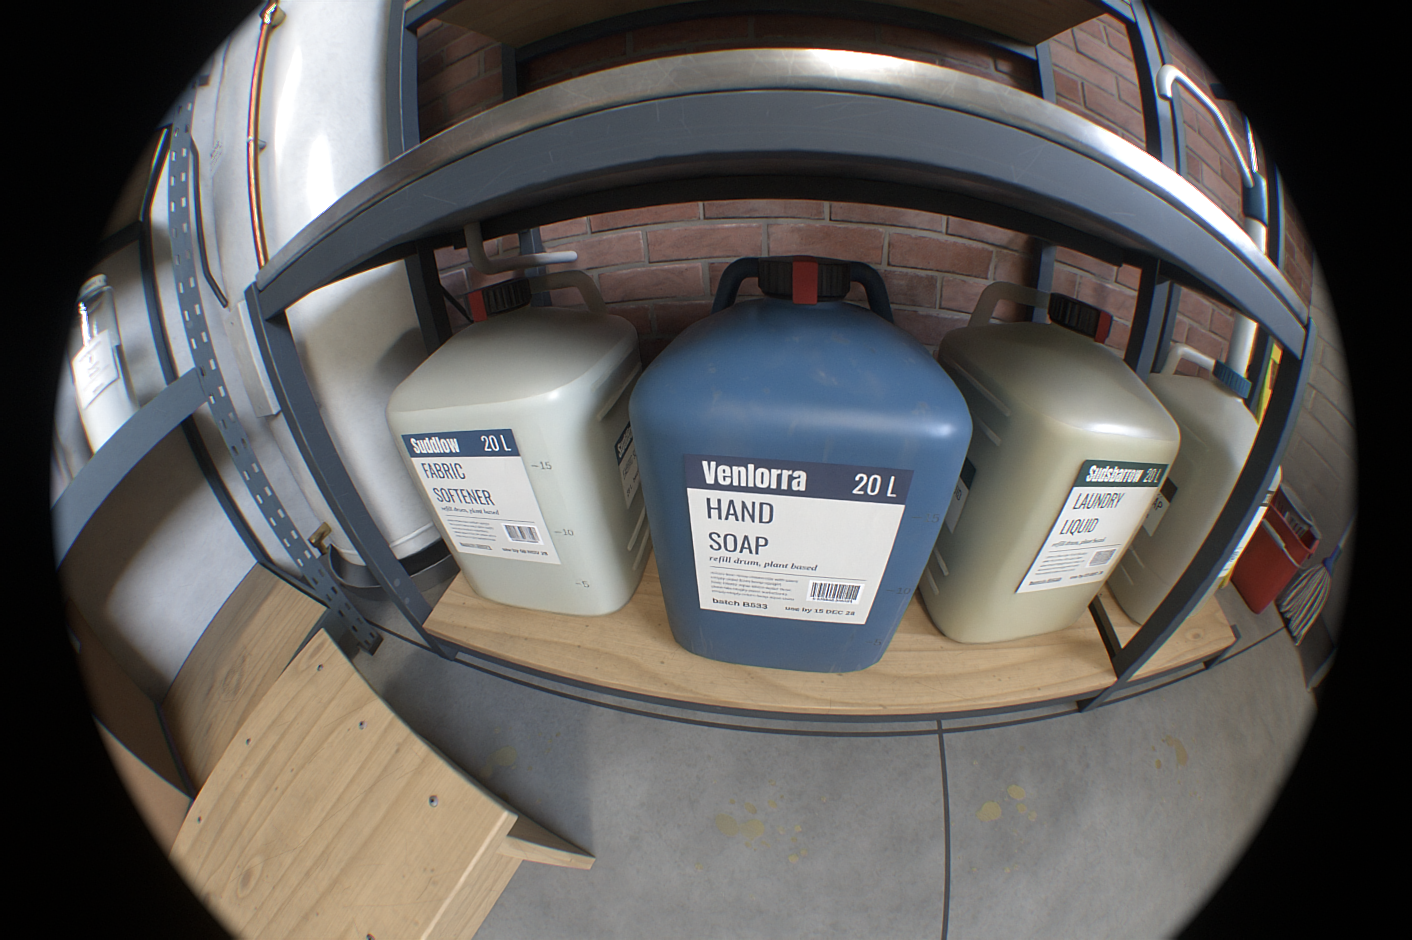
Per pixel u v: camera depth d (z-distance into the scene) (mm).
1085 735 325
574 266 727
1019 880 206
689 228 654
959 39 303
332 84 191
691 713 474
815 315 278
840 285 274
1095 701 333
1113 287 488
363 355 459
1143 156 63
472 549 428
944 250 579
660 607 501
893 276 634
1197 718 228
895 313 674
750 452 256
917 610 459
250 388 369
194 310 171
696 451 265
